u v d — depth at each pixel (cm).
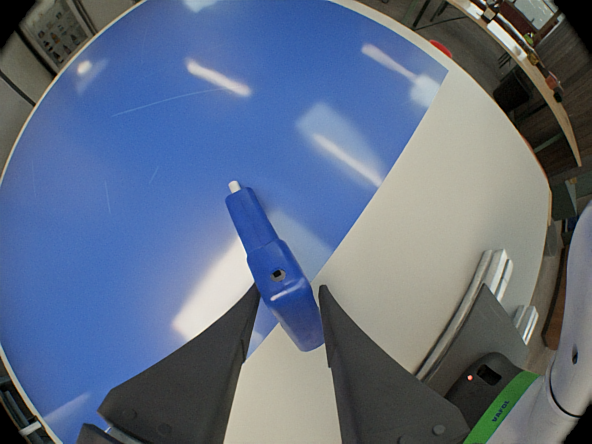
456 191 24.9
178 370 6.0
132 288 20.4
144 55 25.1
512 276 24.2
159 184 22.3
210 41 25.9
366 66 26.8
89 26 87.1
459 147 26.1
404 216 23.8
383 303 22.3
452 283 23.2
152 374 5.4
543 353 96.7
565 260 101.9
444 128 26.4
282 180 23.2
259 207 18.8
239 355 8.2
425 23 137.8
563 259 107.1
